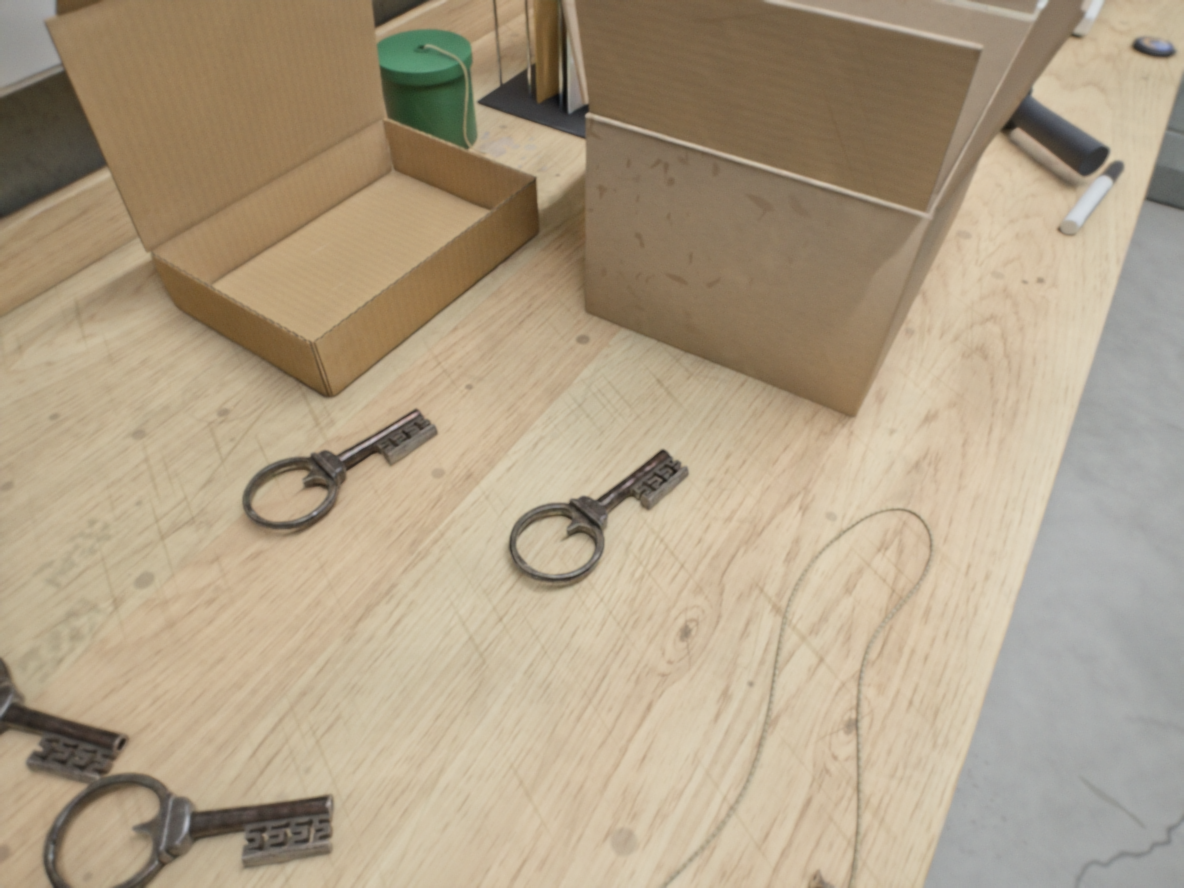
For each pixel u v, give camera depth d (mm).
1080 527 1577
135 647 432
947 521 491
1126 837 1202
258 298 622
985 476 514
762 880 360
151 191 553
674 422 543
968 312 621
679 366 579
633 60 439
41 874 359
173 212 576
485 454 524
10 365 576
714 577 464
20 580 459
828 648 435
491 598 454
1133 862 1180
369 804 380
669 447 529
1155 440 1729
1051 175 754
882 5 642
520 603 452
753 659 431
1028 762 1276
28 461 517
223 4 526
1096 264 663
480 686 420
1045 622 1440
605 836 372
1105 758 1280
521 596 455
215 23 528
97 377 568
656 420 544
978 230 694
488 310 619
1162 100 856
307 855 362
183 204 580
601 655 432
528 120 813
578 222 697
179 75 526
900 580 463
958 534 485
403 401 554
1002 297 634
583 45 448
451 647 434
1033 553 1536
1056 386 569
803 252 479
